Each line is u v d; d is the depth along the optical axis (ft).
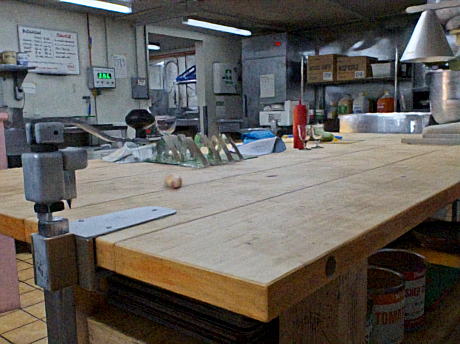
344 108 18.090
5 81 14.090
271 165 4.335
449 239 6.016
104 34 16.718
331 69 18.206
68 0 13.203
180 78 23.653
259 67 19.483
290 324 2.634
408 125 8.991
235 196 2.810
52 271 1.895
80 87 16.112
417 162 4.294
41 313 7.740
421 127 8.839
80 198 2.865
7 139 12.094
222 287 1.498
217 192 2.963
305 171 3.861
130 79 17.773
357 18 18.191
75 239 1.971
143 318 4.244
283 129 14.122
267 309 1.399
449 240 5.818
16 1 14.175
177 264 1.626
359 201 2.572
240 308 1.459
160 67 27.010
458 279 5.017
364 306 2.694
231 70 21.764
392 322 3.390
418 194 2.735
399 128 9.109
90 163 4.886
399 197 2.658
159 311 4.122
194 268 1.573
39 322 7.406
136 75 17.985
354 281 2.553
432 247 5.989
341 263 1.784
